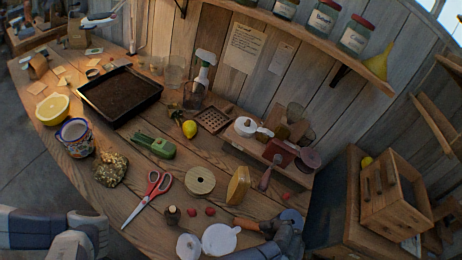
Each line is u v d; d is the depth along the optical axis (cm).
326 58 54.0
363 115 57.2
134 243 35.5
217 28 66.8
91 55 84.0
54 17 84.0
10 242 12.0
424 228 25.4
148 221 40.4
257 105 79.6
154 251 35.7
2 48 178.7
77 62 76.7
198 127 67.1
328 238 43.1
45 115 43.3
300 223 46.1
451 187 42.0
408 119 46.8
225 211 47.9
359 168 53.7
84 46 86.6
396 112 48.7
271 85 70.8
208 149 61.4
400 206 27.5
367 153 64.0
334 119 64.8
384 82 37.4
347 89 55.8
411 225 27.7
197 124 68.3
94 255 20.3
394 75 43.2
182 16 69.4
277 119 56.6
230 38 66.9
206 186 48.1
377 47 42.1
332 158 75.0
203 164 56.9
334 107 62.2
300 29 42.6
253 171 59.7
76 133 46.8
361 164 53.5
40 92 56.1
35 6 142.3
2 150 87.7
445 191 45.1
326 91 60.6
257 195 53.8
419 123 44.4
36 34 78.8
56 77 65.1
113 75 70.2
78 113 56.0
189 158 57.1
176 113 64.9
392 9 32.4
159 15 74.5
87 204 97.2
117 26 91.2
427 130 43.1
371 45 43.0
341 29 45.7
